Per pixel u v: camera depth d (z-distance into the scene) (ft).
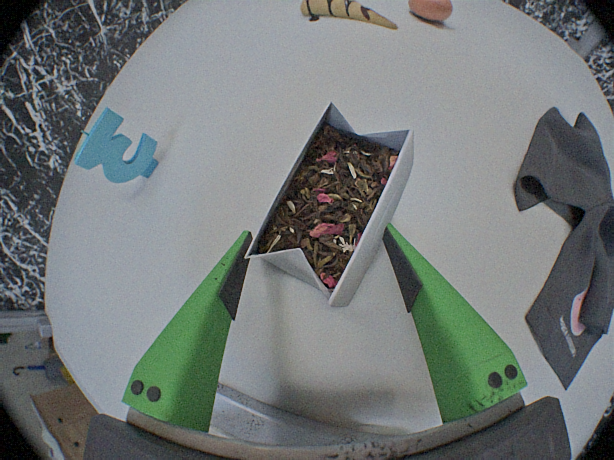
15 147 0.316
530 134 0.382
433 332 0.185
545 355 0.272
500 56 0.437
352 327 0.386
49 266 0.626
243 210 0.461
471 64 0.446
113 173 0.411
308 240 0.366
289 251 0.319
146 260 0.485
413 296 0.236
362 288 0.397
